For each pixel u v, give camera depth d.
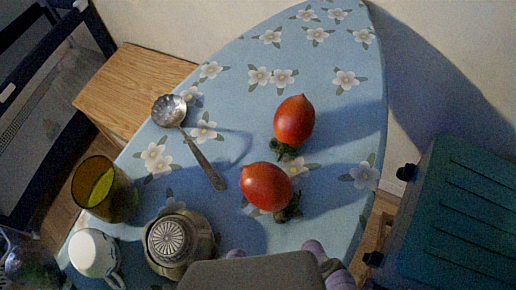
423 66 0.671
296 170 0.408
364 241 1.180
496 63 0.519
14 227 1.146
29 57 0.995
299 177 0.402
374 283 0.683
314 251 0.160
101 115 1.128
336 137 0.426
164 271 0.321
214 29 0.986
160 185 0.419
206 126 0.463
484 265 0.455
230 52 0.542
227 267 0.064
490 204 0.518
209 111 0.477
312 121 0.388
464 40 0.536
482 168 0.565
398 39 0.652
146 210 0.401
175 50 1.232
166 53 1.294
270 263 0.063
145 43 1.313
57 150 1.337
